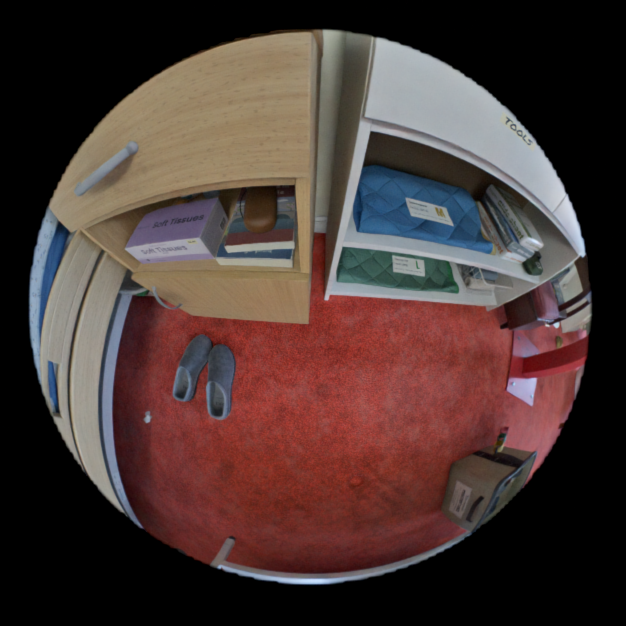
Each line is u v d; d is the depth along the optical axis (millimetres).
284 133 101
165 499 378
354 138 186
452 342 652
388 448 517
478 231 397
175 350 632
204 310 551
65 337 177
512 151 97
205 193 396
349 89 181
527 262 374
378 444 524
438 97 87
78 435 134
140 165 101
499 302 620
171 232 290
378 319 688
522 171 114
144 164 102
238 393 587
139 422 508
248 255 318
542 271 351
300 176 139
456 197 396
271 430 545
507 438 461
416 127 135
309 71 55
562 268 258
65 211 98
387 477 473
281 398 586
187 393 529
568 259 218
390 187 404
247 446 519
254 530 372
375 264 649
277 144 110
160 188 134
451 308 707
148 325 664
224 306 497
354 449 521
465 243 360
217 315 597
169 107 61
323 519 408
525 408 502
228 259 320
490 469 296
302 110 83
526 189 146
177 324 670
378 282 614
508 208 319
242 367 620
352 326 678
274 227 316
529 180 118
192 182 136
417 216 393
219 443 516
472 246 364
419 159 414
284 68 52
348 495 451
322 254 788
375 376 613
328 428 550
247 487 457
